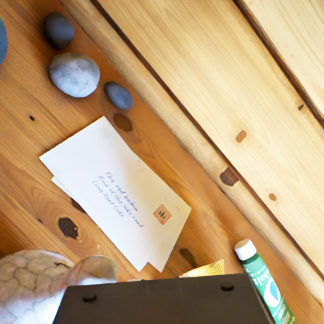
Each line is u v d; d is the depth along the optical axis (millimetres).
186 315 178
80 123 462
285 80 491
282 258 670
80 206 428
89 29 525
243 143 558
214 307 184
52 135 432
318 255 642
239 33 469
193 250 521
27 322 277
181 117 567
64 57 446
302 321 635
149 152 522
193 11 470
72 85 447
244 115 532
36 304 278
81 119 464
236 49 481
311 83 477
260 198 629
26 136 411
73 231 414
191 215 539
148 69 545
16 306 276
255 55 478
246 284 203
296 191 580
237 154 573
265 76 490
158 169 524
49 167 416
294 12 436
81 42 501
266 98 507
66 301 191
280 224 647
